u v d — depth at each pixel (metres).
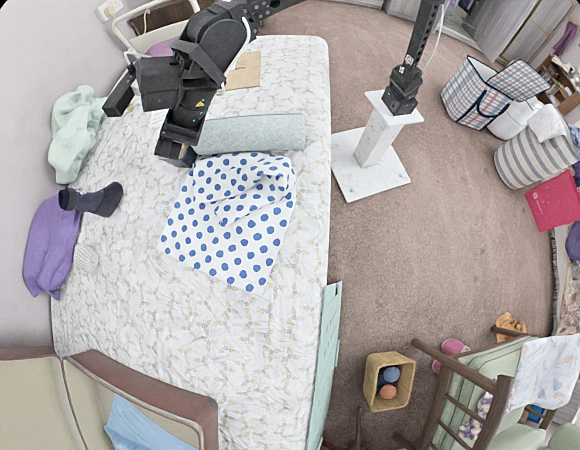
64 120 0.366
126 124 0.495
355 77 1.195
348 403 0.822
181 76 0.193
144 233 0.426
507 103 0.754
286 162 0.398
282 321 0.387
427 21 0.257
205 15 0.149
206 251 0.414
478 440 0.267
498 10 0.673
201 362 0.370
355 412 0.809
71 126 0.372
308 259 0.411
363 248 0.971
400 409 0.798
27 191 0.315
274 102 0.486
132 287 0.403
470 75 0.797
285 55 0.534
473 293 0.909
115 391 0.247
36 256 0.332
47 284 0.324
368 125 0.803
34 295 0.322
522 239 0.958
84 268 0.370
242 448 0.324
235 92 0.498
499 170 1.029
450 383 0.543
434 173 1.046
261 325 0.386
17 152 0.241
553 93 0.875
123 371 0.327
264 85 0.500
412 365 0.718
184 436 0.320
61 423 0.180
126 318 0.387
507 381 0.287
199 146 0.396
